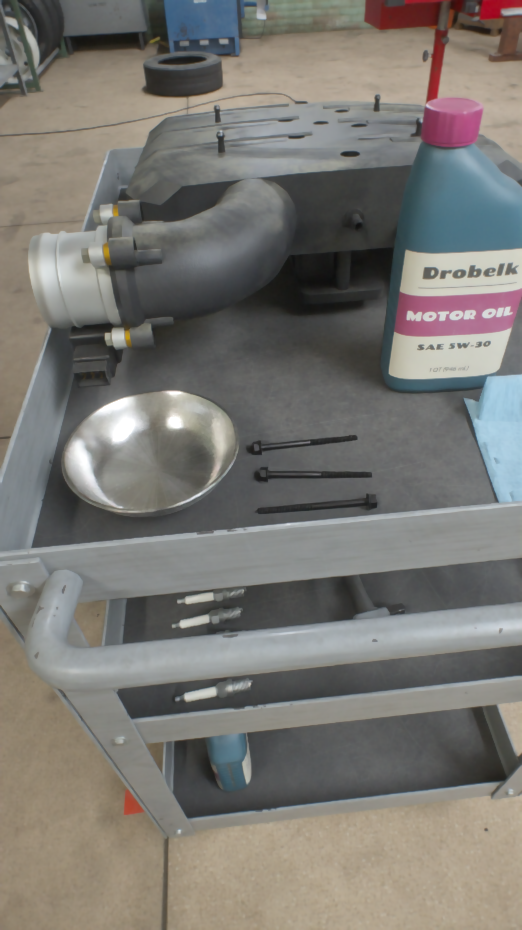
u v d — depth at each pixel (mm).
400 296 465
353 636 299
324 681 627
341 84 4674
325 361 573
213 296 456
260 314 642
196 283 442
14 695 1161
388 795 837
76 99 4643
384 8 2299
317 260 610
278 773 916
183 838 974
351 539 368
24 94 4812
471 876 923
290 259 682
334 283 623
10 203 3077
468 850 947
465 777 902
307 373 560
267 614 687
